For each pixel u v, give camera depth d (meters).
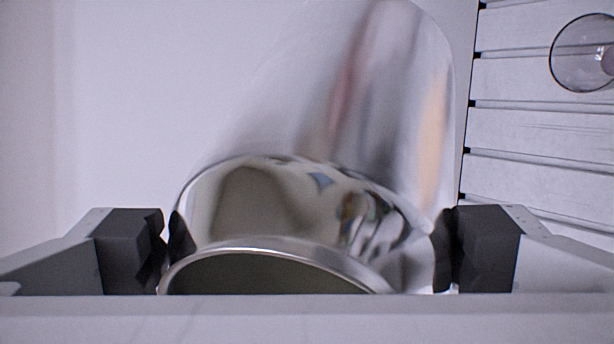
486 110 0.538
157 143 0.368
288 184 0.087
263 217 0.086
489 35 0.533
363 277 0.083
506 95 0.517
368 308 0.056
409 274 0.089
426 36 0.142
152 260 0.105
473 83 0.552
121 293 0.097
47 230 0.335
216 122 0.392
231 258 0.141
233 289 0.136
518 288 0.094
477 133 0.549
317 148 0.092
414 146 0.103
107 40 0.338
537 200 0.491
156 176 0.372
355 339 0.051
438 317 0.054
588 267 0.081
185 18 0.365
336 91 0.107
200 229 0.092
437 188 0.102
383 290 0.084
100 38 0.335
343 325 0.053
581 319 0.053
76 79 0.331
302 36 0.132
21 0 0.307
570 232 0.465
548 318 0.054
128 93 0.351
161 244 0.110
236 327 0.053
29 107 0.318
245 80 0.400
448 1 0.516
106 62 0.340
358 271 0.083
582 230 0.455
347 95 0.106
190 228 0.094
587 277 0.081
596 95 0.442
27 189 0.325
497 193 0.530
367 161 0.092
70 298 0.060
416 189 0.095
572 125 0.460
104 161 0.349
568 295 0.059
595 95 0.442
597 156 0.442
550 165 0.486
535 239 0.089
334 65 0.115
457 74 0.541
